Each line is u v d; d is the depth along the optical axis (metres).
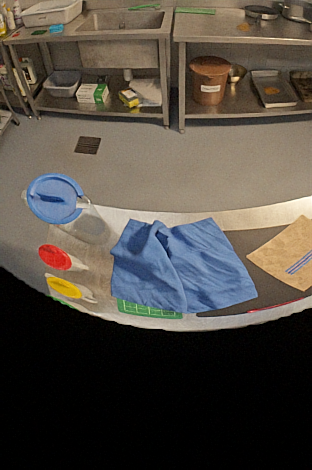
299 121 1.943
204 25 1.529
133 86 2.092
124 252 0.319
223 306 0.168
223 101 1.871
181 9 1.842
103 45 1.500
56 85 2.037
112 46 1.507
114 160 1.548
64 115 1.931
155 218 0.432
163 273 0.271
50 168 1.377
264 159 1.585
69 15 1.584
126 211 0.441
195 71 1.665
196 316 0.134
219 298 0.201
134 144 1.707
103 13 1.801
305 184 1.332
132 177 1.427
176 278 0.260
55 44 2.091
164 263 0.292
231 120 1.981
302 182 1.353
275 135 1.805
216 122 1.959
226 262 0.308
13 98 1.799
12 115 1.640
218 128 1.895
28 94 1.670
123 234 0.378
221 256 0.328
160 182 1.407
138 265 0.289
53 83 1.989
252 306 0.155
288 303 0.124
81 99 1.835
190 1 1.909
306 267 0.251
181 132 1.831
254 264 0.301
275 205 0.456
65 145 1.613
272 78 2.183
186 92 1.970
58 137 1.679
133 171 1.475
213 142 1.755
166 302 0.188
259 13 1.831
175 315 0.137
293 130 1.846
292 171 1.457
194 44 2.152
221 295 0.213
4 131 1.602
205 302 0.191
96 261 0.288
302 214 0.413
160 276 0.262
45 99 1.842
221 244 0.363
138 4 1.906
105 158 1.555
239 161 1.580
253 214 0.439
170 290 0.228
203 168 1.528
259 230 0.392
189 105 1.820
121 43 1.498
